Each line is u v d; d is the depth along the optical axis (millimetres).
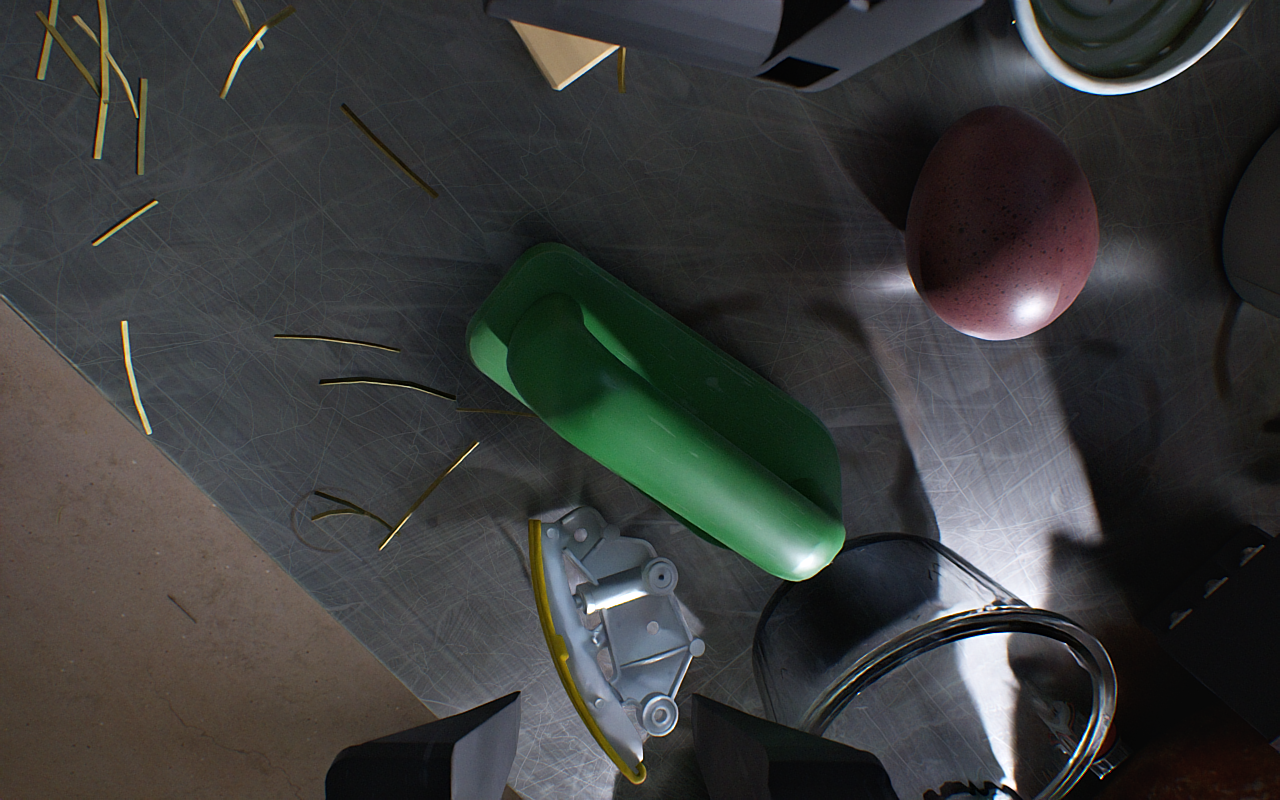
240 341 268
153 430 276
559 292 244
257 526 299
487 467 307
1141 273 326
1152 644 432
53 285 250
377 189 256
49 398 1147
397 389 286
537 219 270
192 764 1482
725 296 295
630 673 320
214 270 257
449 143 254
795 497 242
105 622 1319
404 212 260
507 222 268
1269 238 301
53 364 1128
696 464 224
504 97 251
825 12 117
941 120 282
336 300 268
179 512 1261
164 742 1448
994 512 368
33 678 1339
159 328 261
